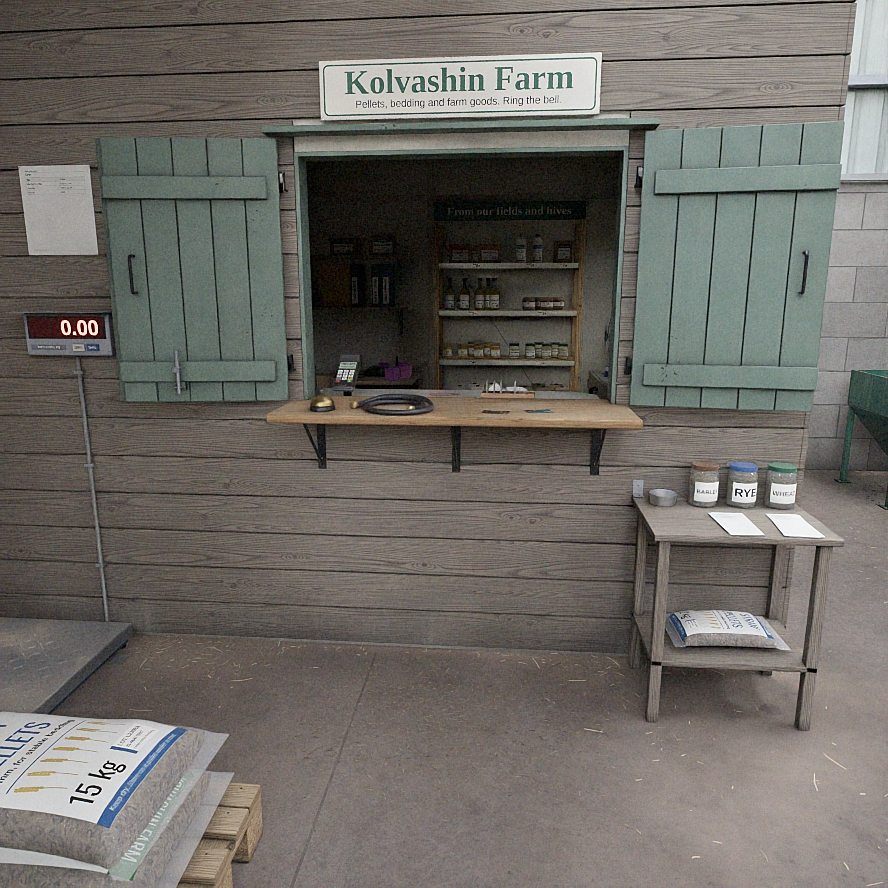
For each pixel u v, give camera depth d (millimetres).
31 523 2761
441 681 2502
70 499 2722
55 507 2736
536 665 2607
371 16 2255
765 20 2155
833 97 2183
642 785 1977
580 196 5027
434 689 2452
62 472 2701
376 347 5403
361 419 2237
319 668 2588
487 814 1869
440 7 2231
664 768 2047
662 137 2188
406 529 2621
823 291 2176
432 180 5096
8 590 2835
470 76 2254
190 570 2740
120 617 2814
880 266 5041
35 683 2336
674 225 2233
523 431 2501
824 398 5274
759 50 2174
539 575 2612
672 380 2317
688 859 1720
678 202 2221
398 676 2534
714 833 1802
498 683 2489
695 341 2292
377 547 2647
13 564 2807
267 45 2303
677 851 1745
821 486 4946
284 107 2340
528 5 2207
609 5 2186
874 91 5069
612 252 5094
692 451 2460
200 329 2423
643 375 2337
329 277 5145
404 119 2330
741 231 2193
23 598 2837
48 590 2818
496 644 2688
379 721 2271
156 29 2324
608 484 2513
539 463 2539
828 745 2148
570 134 2293
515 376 5352
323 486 2615
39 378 2628
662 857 1727
